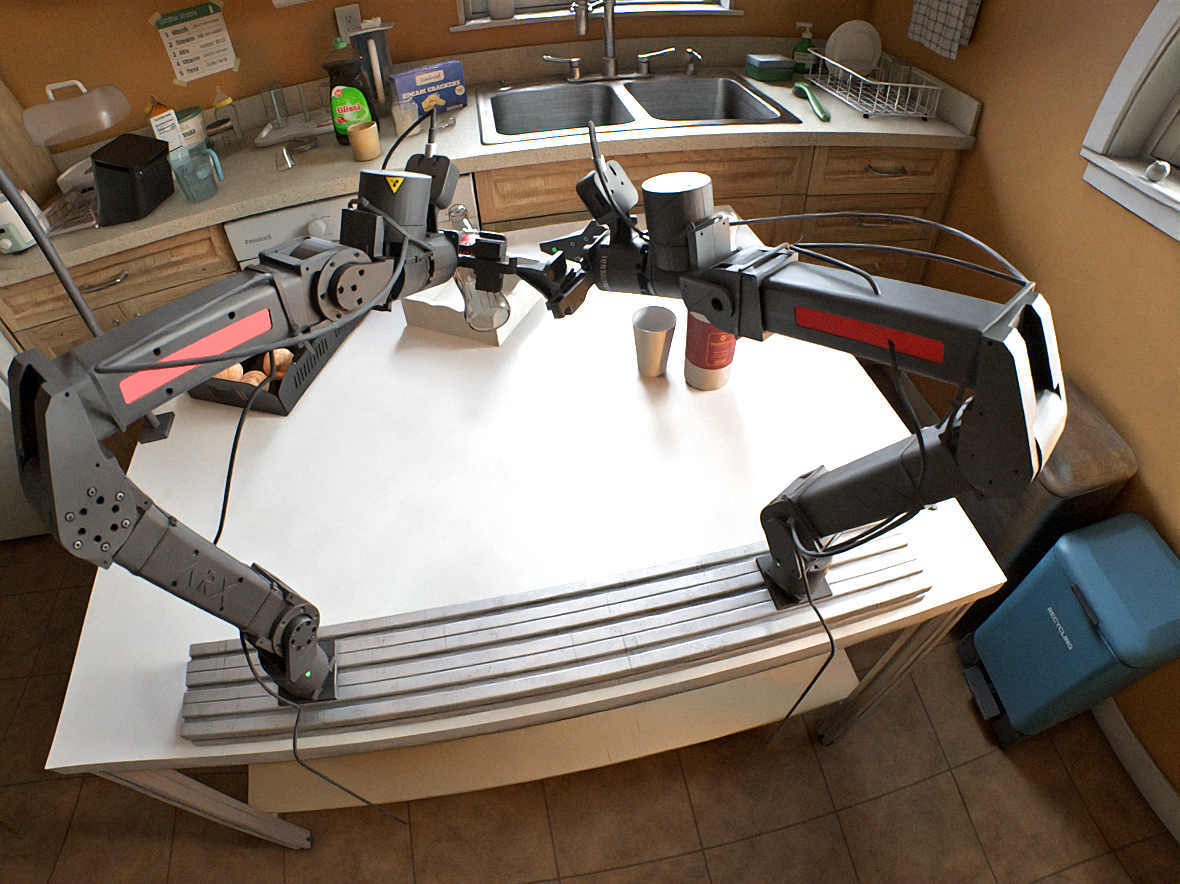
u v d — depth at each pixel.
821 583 0.680
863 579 0.686
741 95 1.602
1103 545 0.989
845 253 1.664
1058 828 1.068
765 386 0.970
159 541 0.383
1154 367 1.007
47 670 1.385
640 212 1.475
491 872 1.120
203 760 0.602
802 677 1.162
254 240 1.304
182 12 1.313
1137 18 0.895
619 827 1.182
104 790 1.179
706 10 1.610
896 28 1.562
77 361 0.308
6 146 1.309
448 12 1.510
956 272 1.619
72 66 1.332
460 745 1.097
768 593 0.682
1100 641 0.913
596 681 0.634
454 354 1.050
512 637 0.659
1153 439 1.034
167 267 1.310
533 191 1.387
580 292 0.591
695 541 0.781
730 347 0.906
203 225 1.223
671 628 0.659
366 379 1.016
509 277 1.191
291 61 1.505
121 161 1.125
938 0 1.275
